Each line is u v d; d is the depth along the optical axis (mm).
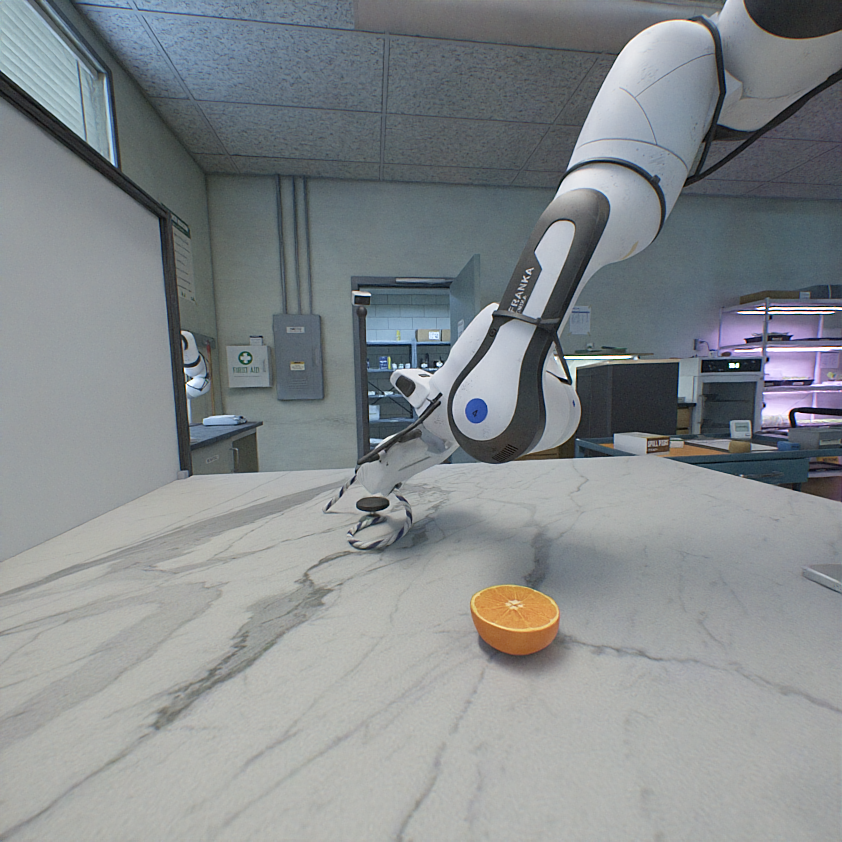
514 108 2667
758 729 242
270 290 3545
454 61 2269
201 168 3310
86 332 664
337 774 219
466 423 366
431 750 232
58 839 191
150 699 275
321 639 336
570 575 438
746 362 3542
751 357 3545
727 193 3964
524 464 1033
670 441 1677
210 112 2648
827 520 590
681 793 206
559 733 242
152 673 300
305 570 462
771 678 283
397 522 617
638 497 723
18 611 390
